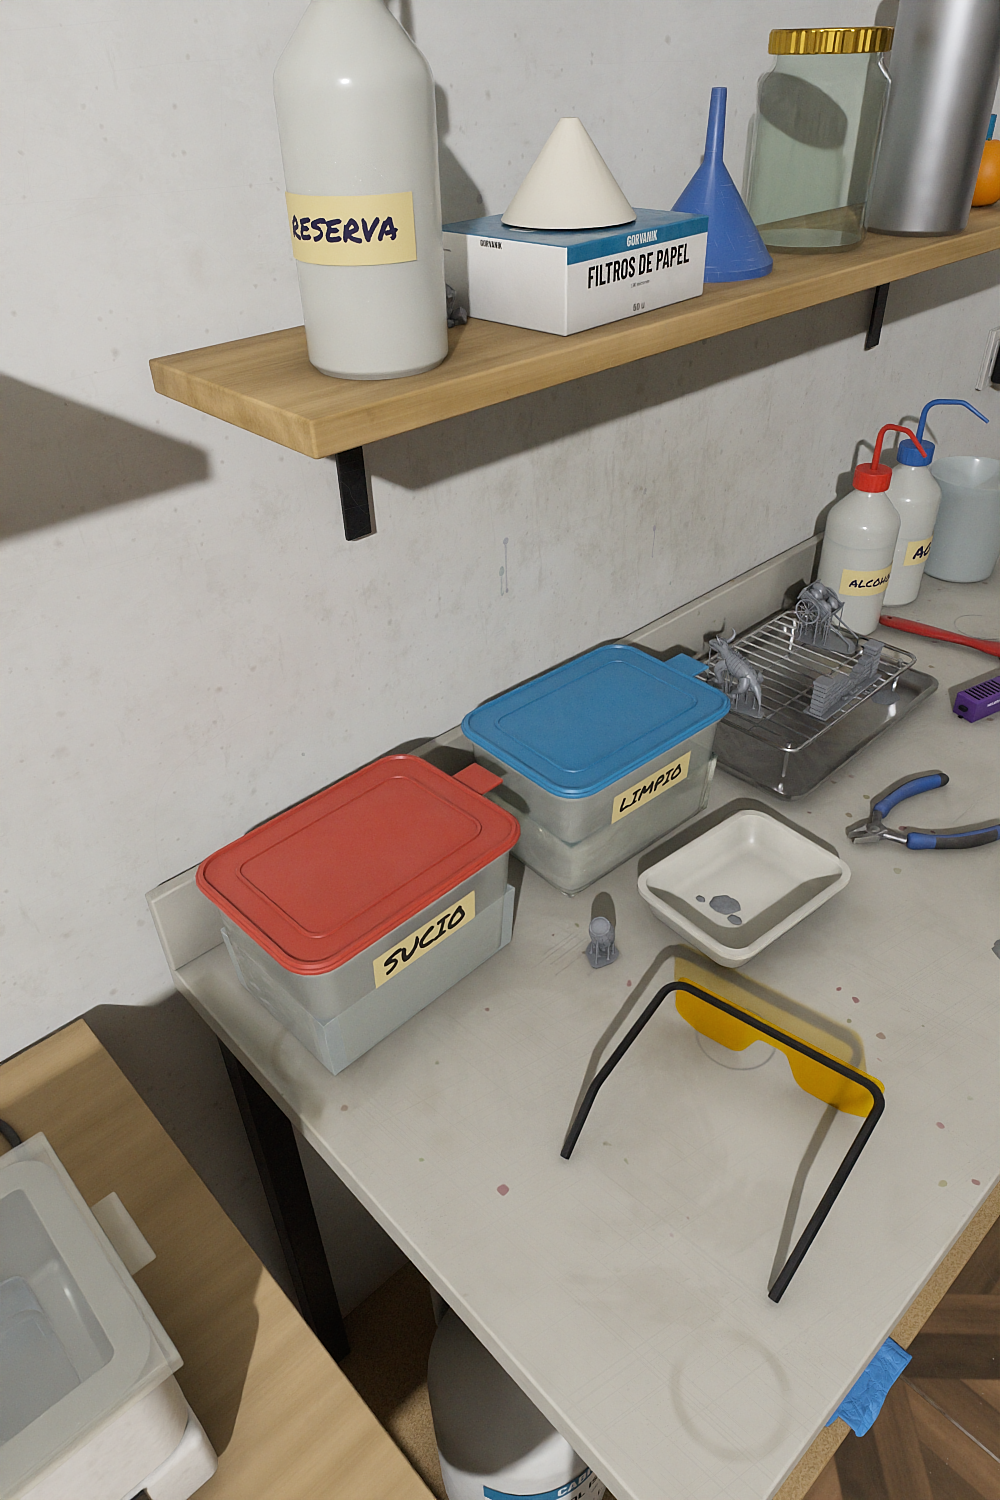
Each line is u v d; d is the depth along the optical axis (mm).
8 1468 354
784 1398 476
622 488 863
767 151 808
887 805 813
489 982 690
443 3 567
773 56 767
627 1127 596
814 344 973
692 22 697
